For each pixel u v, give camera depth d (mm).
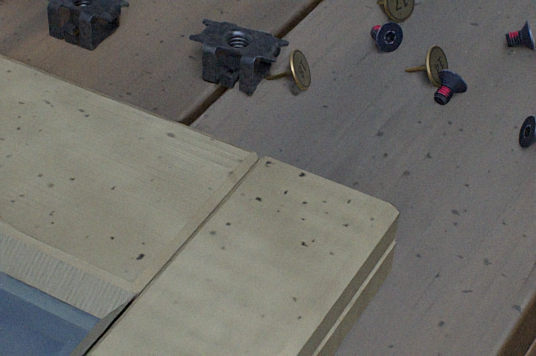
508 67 474
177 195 372
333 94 457
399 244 400
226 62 456
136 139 390
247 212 368
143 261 351
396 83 464
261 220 365
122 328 332
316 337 341
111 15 465
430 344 369
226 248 356
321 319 340
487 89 463
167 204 369
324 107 451
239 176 382
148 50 474
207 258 353
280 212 368
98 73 462
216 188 375
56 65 465
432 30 491
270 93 456
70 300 349
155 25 486
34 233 358
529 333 401
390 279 389
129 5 496
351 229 364
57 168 379
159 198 371
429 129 444
